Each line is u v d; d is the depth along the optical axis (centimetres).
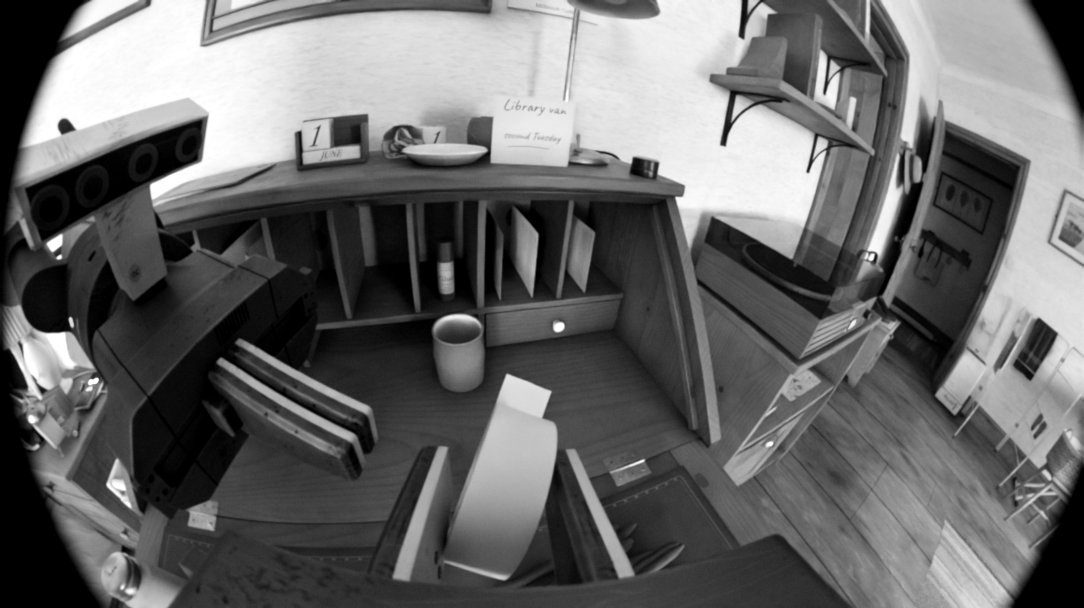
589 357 52.7
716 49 58.6
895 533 67.2
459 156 34.1
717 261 70.2
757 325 62.8
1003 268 89.3
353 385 40.5
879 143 116.6
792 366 52.2
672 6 50.7
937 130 99.0
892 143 109.3
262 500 22.4
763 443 75.7
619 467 35.3
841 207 147.3
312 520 23.1
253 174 30.1
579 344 55.3
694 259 88.7
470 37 44.3
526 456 7.9
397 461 32.2
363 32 37.3
